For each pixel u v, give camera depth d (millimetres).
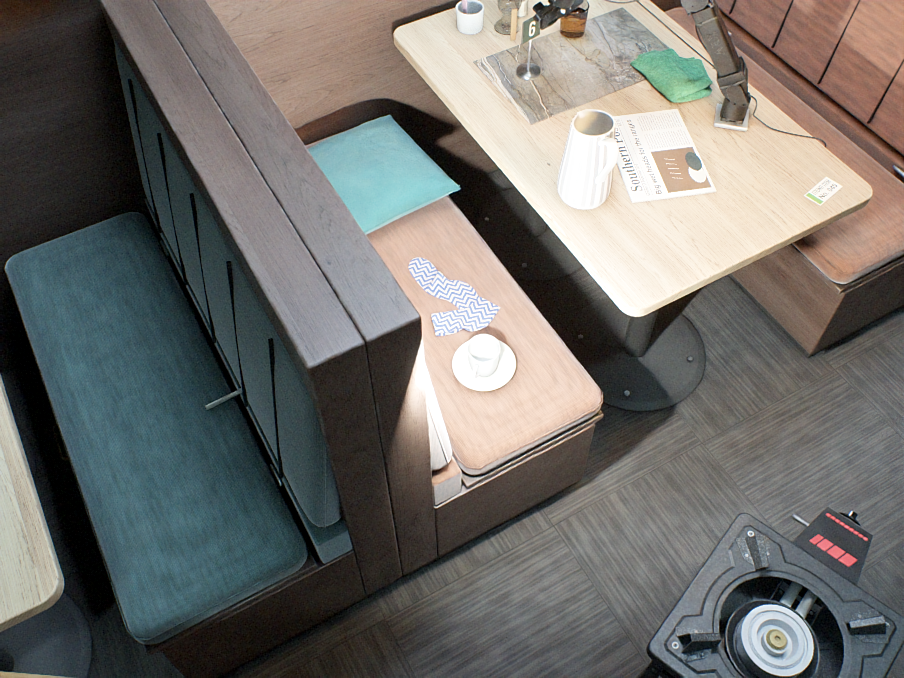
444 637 2155
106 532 1837
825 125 2562
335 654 2133
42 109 2091
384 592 2223
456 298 2178
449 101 2212
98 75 2101
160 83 1728
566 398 2018
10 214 2252
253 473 1912
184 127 1651
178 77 1738
